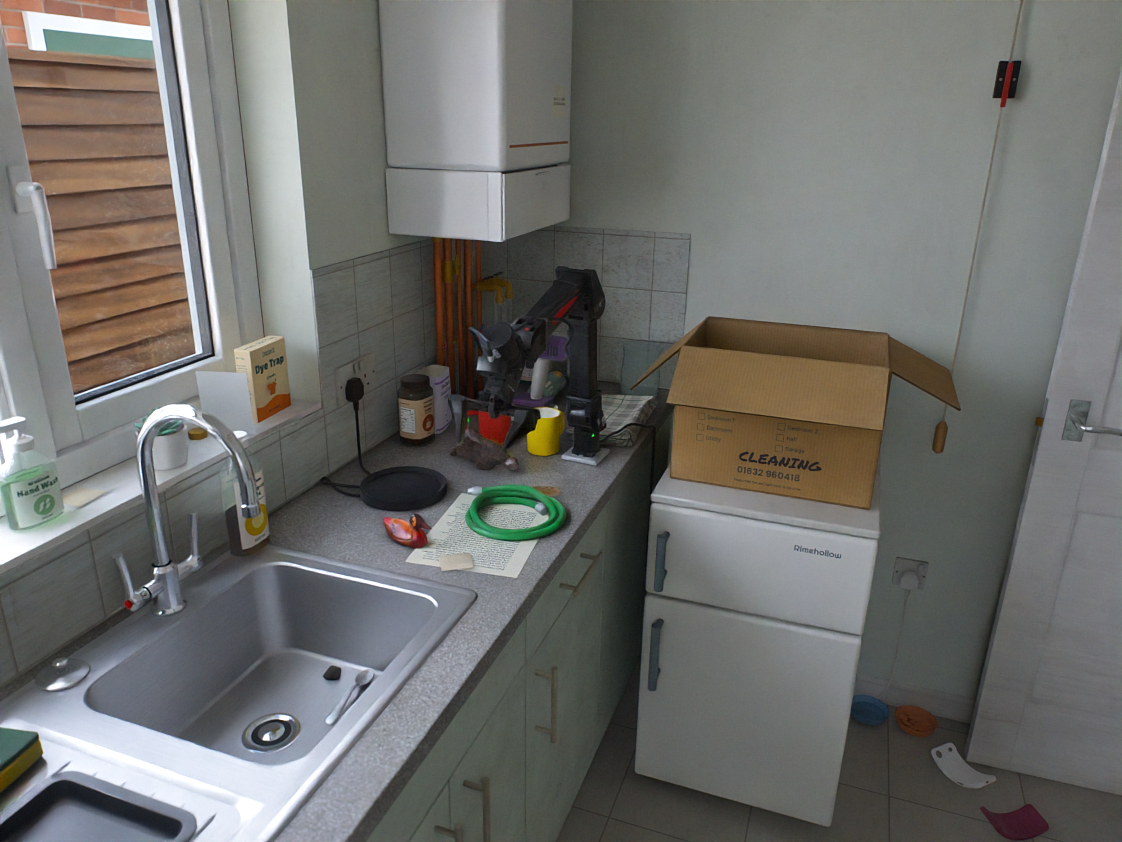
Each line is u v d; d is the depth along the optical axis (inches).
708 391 70.26
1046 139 75.80
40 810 37.09
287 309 68.17
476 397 96.68
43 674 45.71
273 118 62.95
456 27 67.95
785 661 75.44
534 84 74.08
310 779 39.17
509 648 54.87
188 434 61.85
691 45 83.80
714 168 86.80
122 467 56.78
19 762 39.13
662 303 93.14
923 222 81.51
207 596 53.81
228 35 61.63
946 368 78.15
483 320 98.15
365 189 72.05
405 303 80.58
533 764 63.50
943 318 83.64
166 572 50.95
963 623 92.91
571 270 68.02
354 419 74.80
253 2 60.48
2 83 46.79
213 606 53.80
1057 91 74.37
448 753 47.47
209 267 63.86
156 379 60.54
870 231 83.45
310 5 62.11
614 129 89.13
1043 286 79.63
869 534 69.06
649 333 94.79
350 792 38.62
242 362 63.51
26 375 50.00
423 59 69.80
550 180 80.88
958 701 95.47
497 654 50.63
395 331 79.51
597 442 75.88
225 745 50.60
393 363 79.94
